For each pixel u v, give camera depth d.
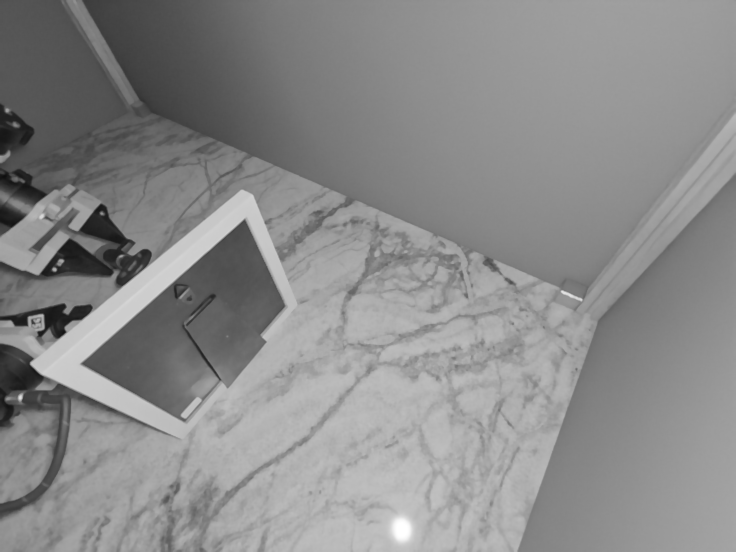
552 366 0.447
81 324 0.273
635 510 0.194
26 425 0.436
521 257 0.518
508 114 0.386
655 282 0.341
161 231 0.629
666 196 0.327
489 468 0.383
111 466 0.404
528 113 0.374
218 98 0.678
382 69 0.436
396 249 0.576
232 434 0.418
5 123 0.381
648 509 0.184
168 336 0.340
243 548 0.353
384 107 0.473
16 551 0.361
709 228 0.284
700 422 0.179
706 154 0.288
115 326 0.284
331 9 0.420
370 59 0.436
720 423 0.165
